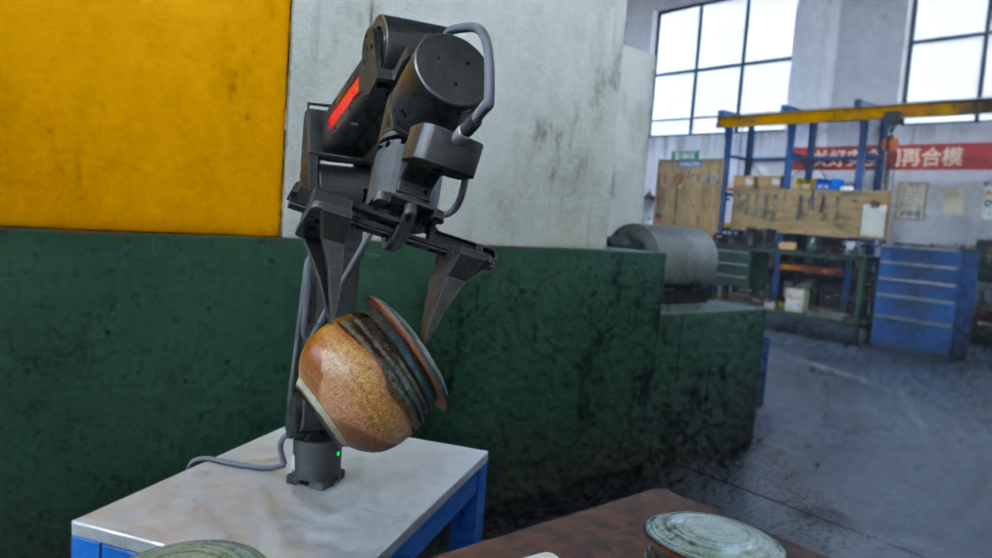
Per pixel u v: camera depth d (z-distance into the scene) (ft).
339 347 1.590
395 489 2.896
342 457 3.219
